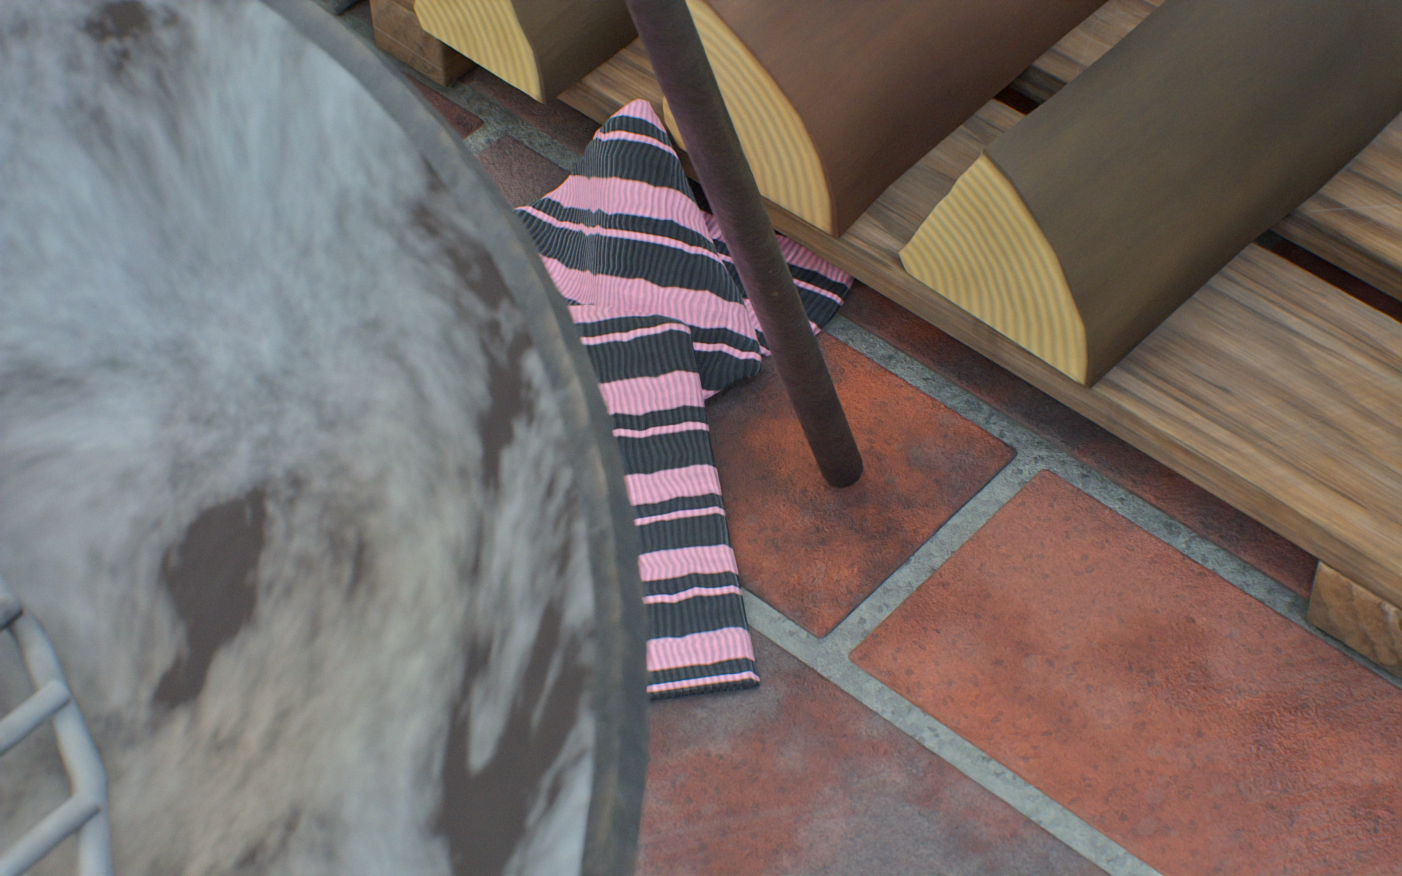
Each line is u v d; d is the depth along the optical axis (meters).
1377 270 0.869
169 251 0.550
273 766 0.500
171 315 0.549
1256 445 0.814
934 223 0.836
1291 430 0.817
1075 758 0.799
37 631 0.529
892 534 0.852
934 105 0.887
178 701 0.520
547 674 0.440
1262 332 0.843
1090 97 0.818
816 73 0.850
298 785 0.494
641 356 0.872
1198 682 0.815
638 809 0.408
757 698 0.815
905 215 0.878
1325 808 0.786
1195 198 0.834
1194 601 0.834
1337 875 0.772
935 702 0.812
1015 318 0.834
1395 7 0.883
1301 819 0.784
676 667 0.818
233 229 0.539
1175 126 0.829
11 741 0.510
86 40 0.553
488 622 0.467
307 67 0.518
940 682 0.817
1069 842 0.782
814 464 0.871
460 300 0.488
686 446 0.868
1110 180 0.815
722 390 0.891
